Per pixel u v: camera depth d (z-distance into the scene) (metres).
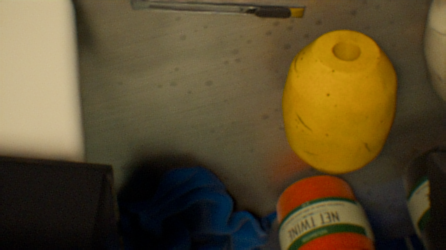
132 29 0.741
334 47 0.735
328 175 0.889
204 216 0.880
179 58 0.768
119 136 0.820
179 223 0.879
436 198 0.139
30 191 0.513
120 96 0.788
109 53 0.754
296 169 0.884
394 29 0.781
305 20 0.760
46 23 0.647
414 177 0.875
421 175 0.867
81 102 0.611
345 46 0.739
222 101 0.809
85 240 0.527
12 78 0.599
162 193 0.837
